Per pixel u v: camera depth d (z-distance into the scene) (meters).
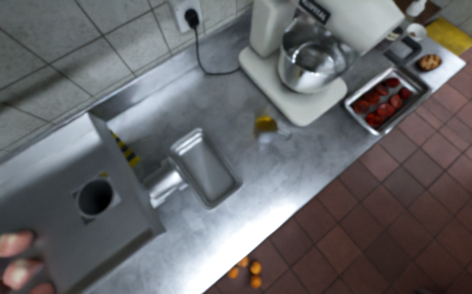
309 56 0.679
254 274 1.322
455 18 1.235
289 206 0.607
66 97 0.559
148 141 0.678
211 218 0.600
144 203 0.281
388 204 1.445
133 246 0.284
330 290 1.285
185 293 0.541
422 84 0.697
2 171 0.296
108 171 0.319
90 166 0.322
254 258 1.352
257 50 0.705
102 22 0.467
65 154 0.329
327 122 0.693
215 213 0.605
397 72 0.734
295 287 1.294
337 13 0.396
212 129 0.693
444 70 0.751
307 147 0.665
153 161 0.660
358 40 0.396
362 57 0.777
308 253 1.355
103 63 0.548
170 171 0.432
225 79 0.757
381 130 0.647
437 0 1.253
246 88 0.743
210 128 0.694
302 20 0.574
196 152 0.666
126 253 0.281
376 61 0.770
